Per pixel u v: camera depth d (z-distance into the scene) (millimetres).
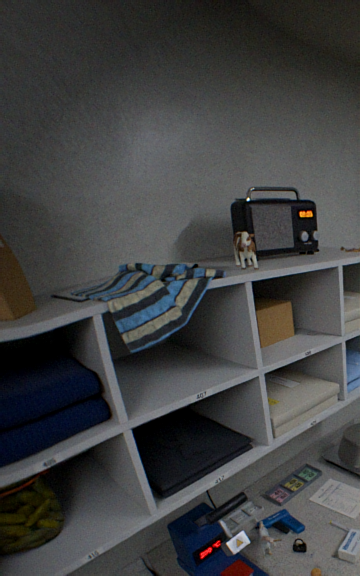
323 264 990
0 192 718
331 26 1090
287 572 1189
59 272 811
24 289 579
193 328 1005
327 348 1178
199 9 929
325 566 1208
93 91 791
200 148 1027
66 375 605
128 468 735
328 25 1086
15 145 727
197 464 863
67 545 652
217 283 759
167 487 798
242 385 959
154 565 1194
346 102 1434
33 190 743
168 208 1010
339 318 1106
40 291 785
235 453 935
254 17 1035
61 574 603
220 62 980
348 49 1236
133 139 860
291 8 1025
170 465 860
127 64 829
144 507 766
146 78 855
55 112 757
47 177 754
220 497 1403
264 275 847
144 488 730
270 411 1023
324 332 1162
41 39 754
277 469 1598
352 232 1661
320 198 1463
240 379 859
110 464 829
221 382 828
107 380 632
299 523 1349
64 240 800
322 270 1083
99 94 798
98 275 901
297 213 1087
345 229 1620
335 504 1457
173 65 893
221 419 1085
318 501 1475
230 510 956
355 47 1221
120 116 827
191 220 1076
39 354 725
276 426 999
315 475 1624
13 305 537
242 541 1004
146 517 750
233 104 1057
